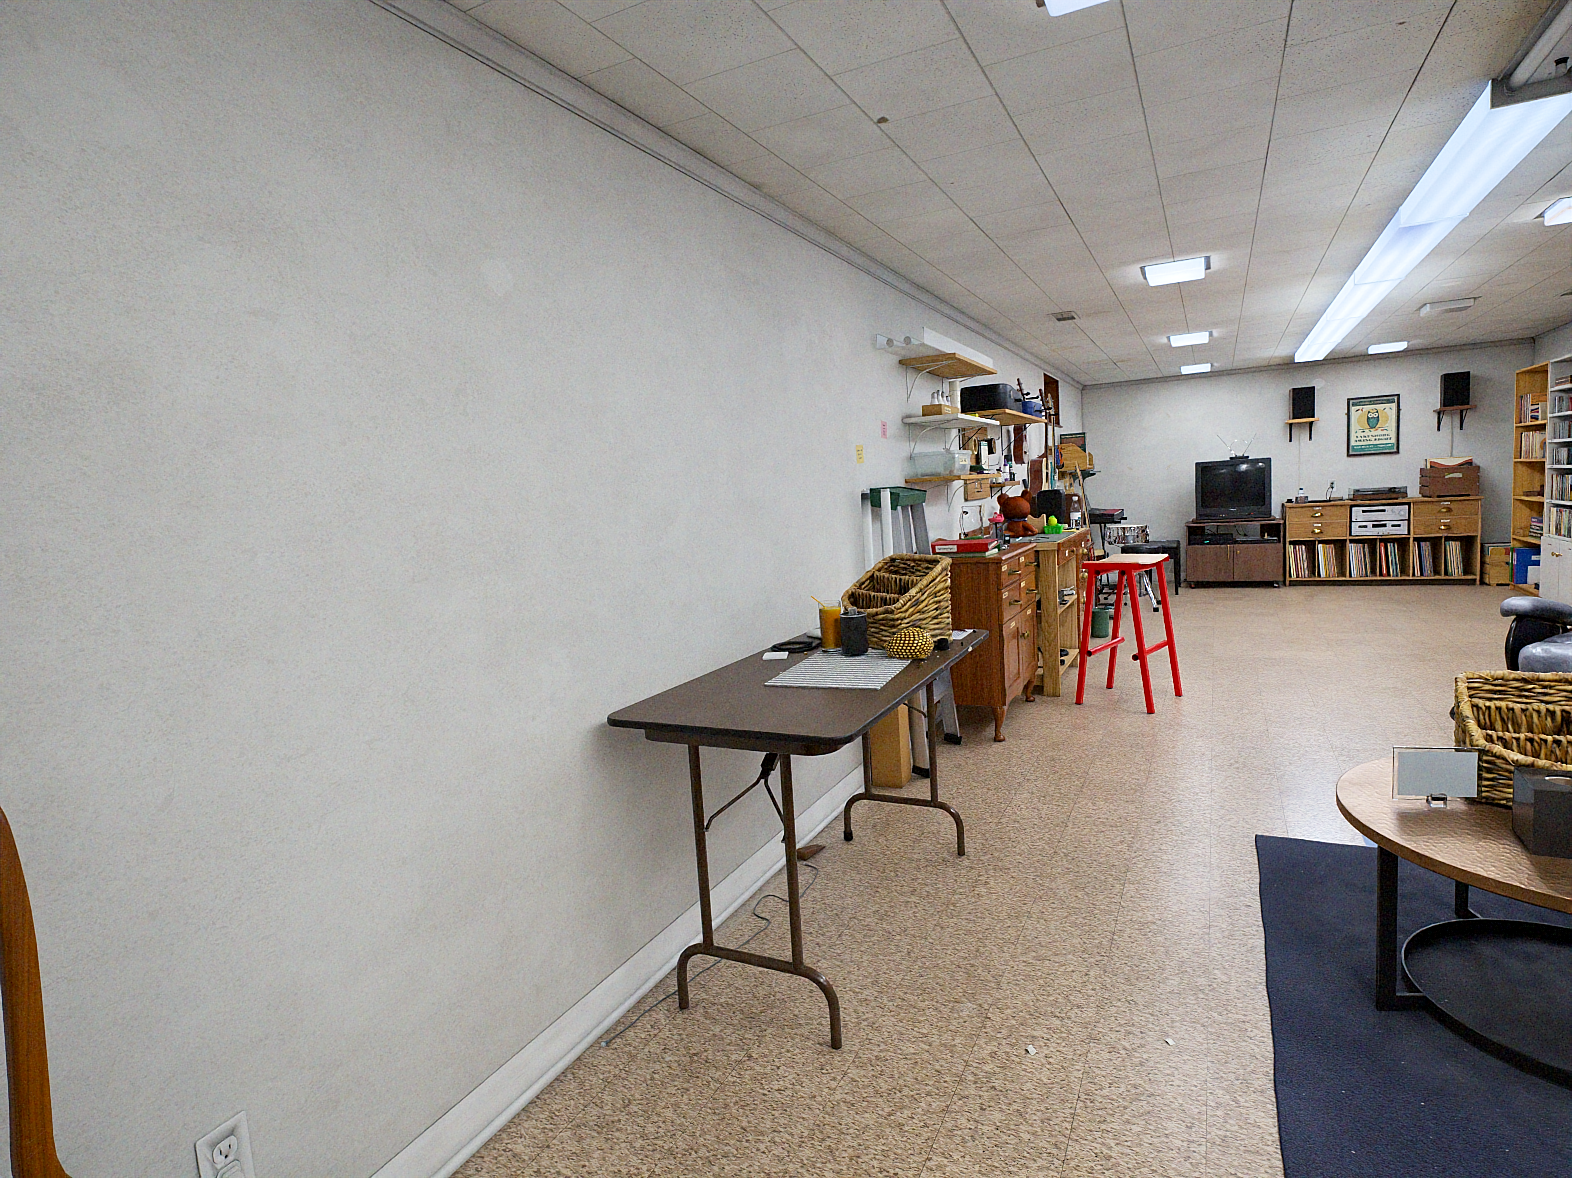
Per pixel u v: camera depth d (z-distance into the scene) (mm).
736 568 2582
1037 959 2157
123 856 1132
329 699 1396
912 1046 1854
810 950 2267
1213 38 1889
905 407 4003
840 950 2258
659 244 2238
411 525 1541
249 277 1286
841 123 2206
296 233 1353
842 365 3330
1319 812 2941
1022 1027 1894
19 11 1041
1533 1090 1606
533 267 1823
